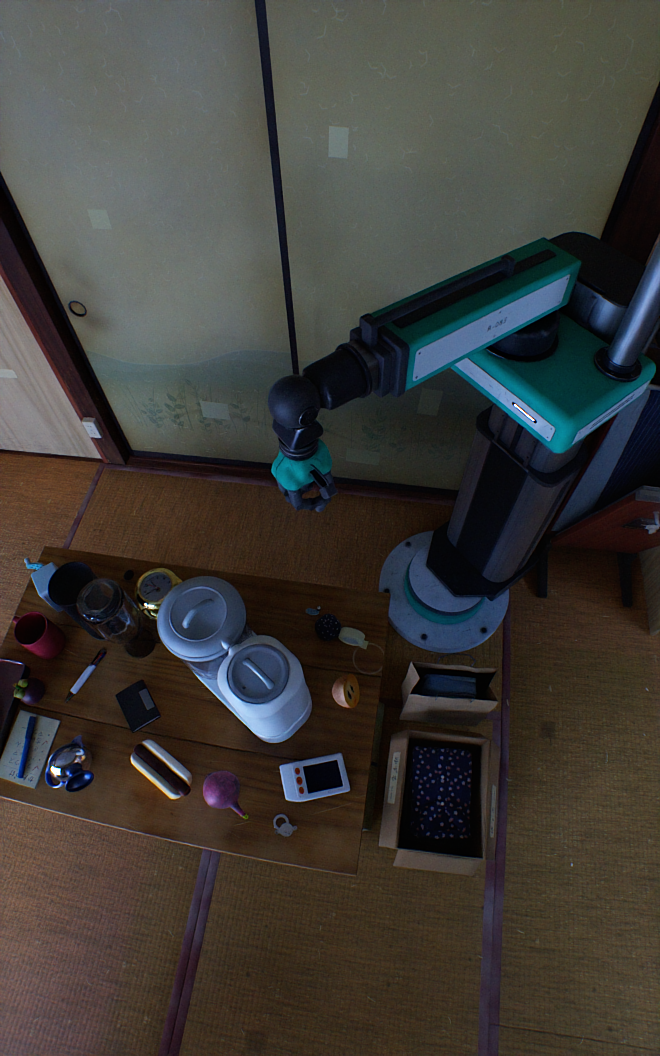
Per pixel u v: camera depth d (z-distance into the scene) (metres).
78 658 1.189
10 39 1.060
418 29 0.938
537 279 0.814
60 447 2.364
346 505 2.230
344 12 0.931
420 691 1.690
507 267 0.803
